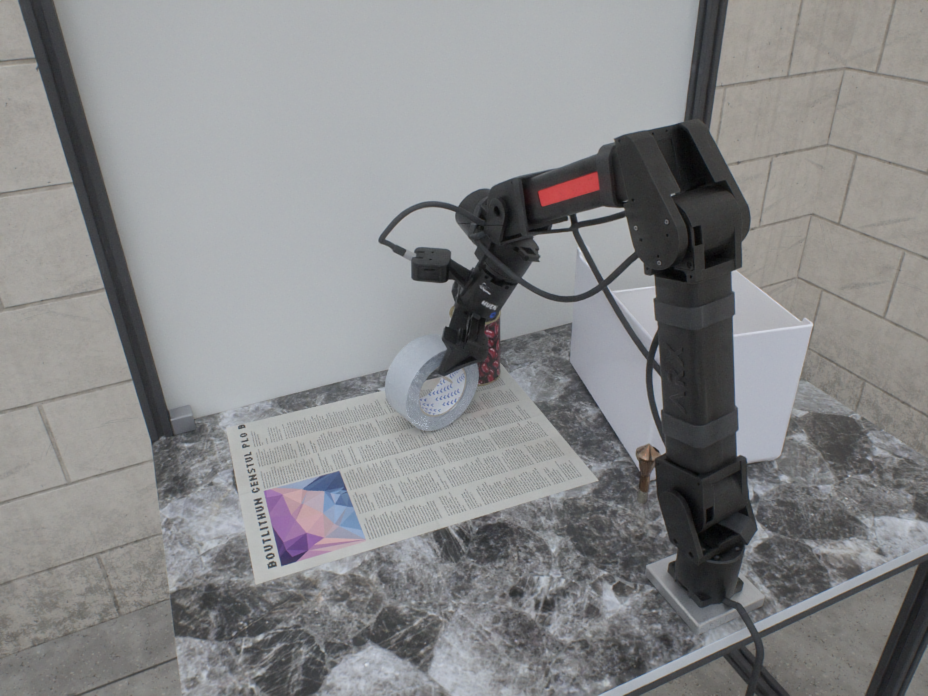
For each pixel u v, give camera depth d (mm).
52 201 1256
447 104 983
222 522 863
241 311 998
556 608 744
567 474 918
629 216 630
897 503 858
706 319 626
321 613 746
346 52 899
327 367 1094
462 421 1019
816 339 2220
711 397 652
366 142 961
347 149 955
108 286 881
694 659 704
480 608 746
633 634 714
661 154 607
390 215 1023
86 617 1667
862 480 894
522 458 947
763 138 1908
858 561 785
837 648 1582
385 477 923
